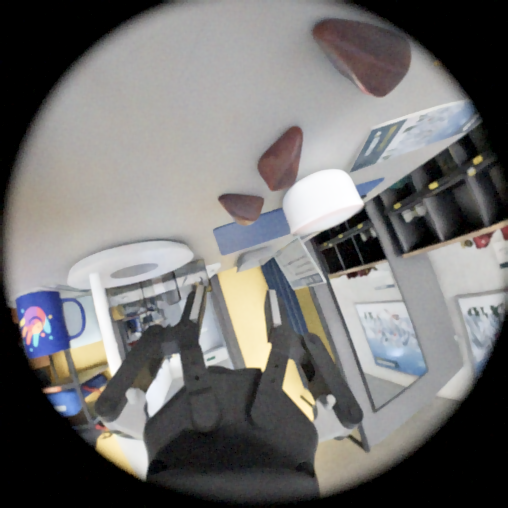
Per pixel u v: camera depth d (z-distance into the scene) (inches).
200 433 3.58
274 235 20.89
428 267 67.18
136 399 4.01
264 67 4.32
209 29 3.22
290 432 3.80
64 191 5.55
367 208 67.02
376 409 51.22
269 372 4.59
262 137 6.64
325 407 4.45
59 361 72.76
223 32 3.35
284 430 3.82
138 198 7.39
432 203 52.08
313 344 5.58
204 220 11.48
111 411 3.56
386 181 16.46
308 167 9.72
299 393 90.20
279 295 86.21
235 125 5.75
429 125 9.01
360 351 54.21
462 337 62.02
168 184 7.27
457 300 61.33
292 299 76.70
